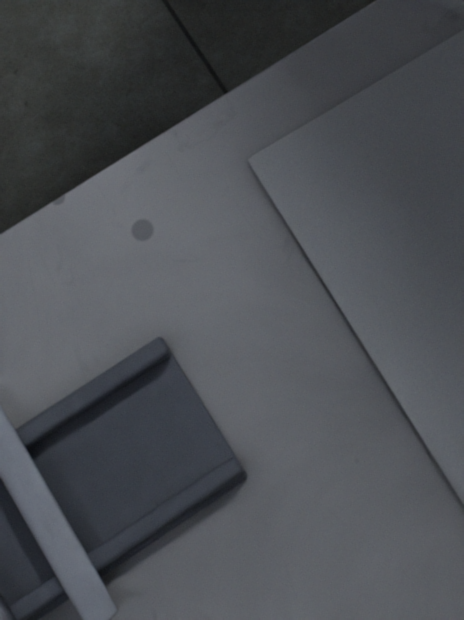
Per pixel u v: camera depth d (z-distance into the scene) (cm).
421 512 85.9
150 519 83.9
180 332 89.4
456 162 91.8
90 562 82.8
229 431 87.5
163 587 84.9
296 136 92.5
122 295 90.1
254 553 85.3
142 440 87.0
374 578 84.8
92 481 86.4
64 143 174.0
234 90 94.1
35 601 82.7
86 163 173.2
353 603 84.4
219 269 90.5
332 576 84.9
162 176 92.4
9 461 84.3
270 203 91.7
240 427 87.6
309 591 84.6
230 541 85.6
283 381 88.3
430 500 86.1
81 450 86.9
